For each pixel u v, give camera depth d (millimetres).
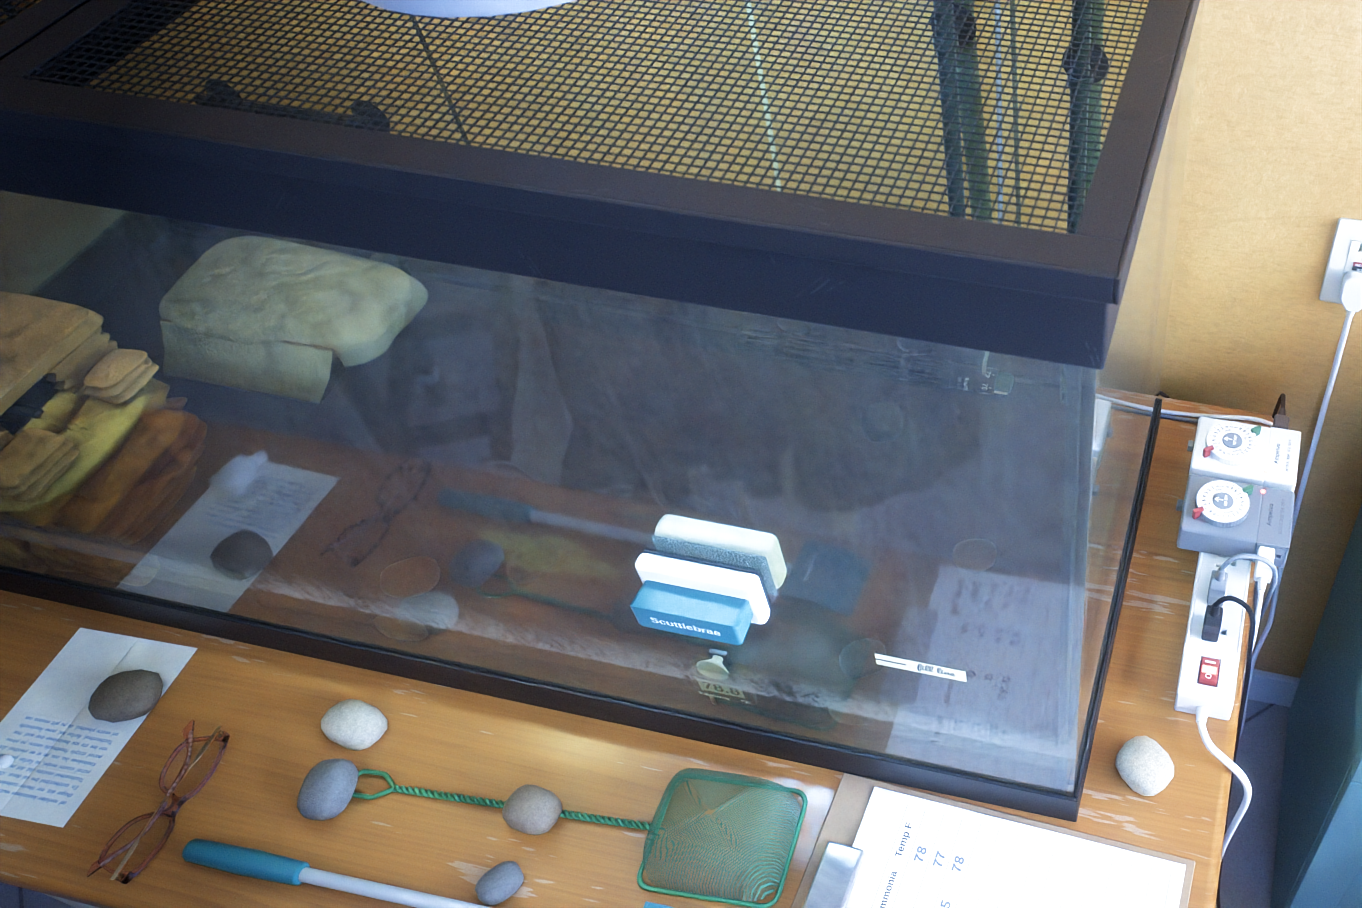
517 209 572
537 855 990
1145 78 627
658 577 813
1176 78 644
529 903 963
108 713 1051
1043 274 529
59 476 1089
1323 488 1499
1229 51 1069
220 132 587
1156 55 643
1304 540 1589
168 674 1098
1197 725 1074
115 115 596
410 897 948
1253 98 1099
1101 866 983
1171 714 1081
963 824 1006
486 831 1003
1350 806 1248
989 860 985
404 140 585
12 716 1069
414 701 1083
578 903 964
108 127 592
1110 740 1063
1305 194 1168
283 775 1034
